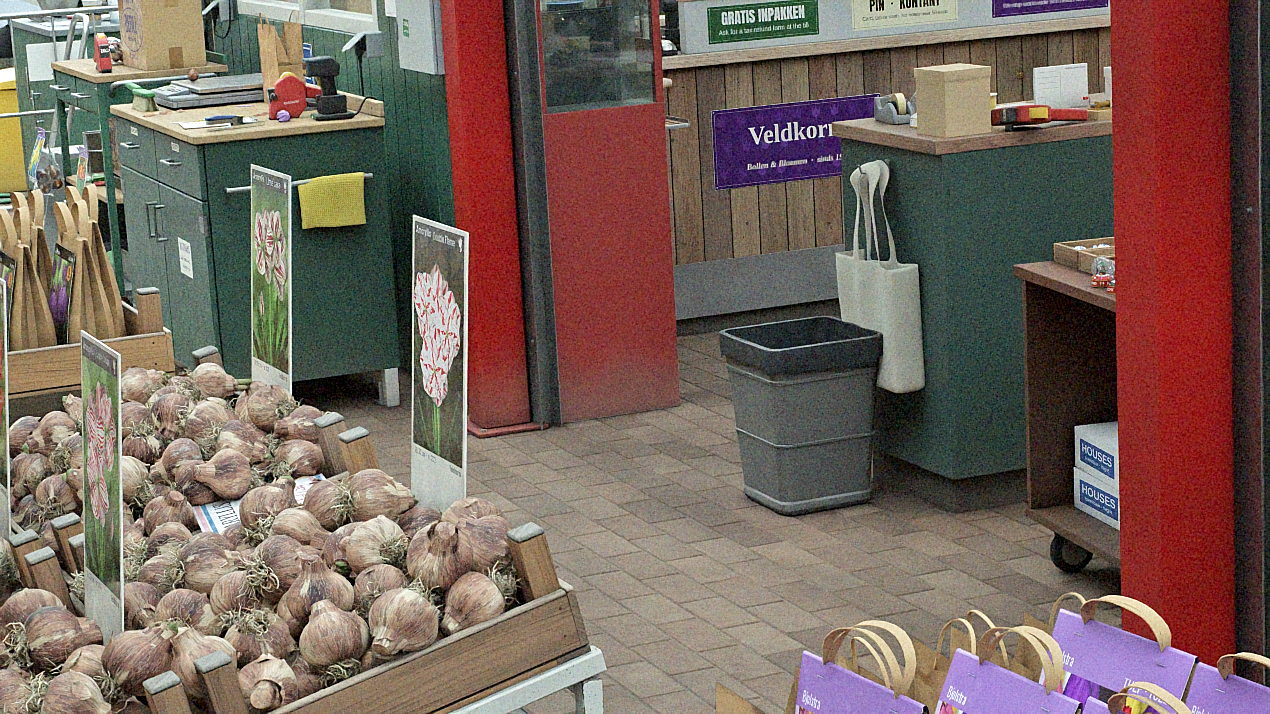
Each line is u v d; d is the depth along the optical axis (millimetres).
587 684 3363
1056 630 2371
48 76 11366
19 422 4461
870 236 6247
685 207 8357
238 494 3997
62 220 5261
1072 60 8841
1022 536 5926
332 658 3250
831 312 8664
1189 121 4040
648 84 7412
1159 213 4049
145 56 9002
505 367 7227
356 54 7695
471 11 7016
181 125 7540
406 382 7979
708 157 8360
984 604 5441
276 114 7567
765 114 8413
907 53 8585
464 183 7116
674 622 5445
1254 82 4023
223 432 4051
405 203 7893
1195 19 4013
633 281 7322
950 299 6021
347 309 7547
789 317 8604
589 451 6967
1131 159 4094
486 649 3302
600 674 5132
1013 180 6036
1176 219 4061
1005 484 6189
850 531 6047
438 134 7513
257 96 8101
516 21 7014
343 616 3268
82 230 5187
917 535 5985
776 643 5262
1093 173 6119
